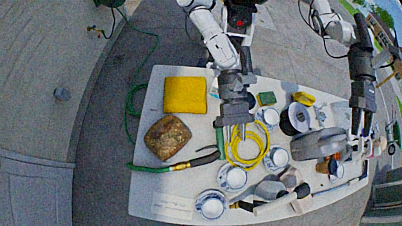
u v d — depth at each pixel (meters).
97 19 1.250
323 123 0.639
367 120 0.173
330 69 1.780
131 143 1.319
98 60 1.510
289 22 2.145
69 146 1.147
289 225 1.027
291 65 1.709
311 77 1.665
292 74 1.653
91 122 1.376
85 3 0.952
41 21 0.529
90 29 1.163
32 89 0.644
